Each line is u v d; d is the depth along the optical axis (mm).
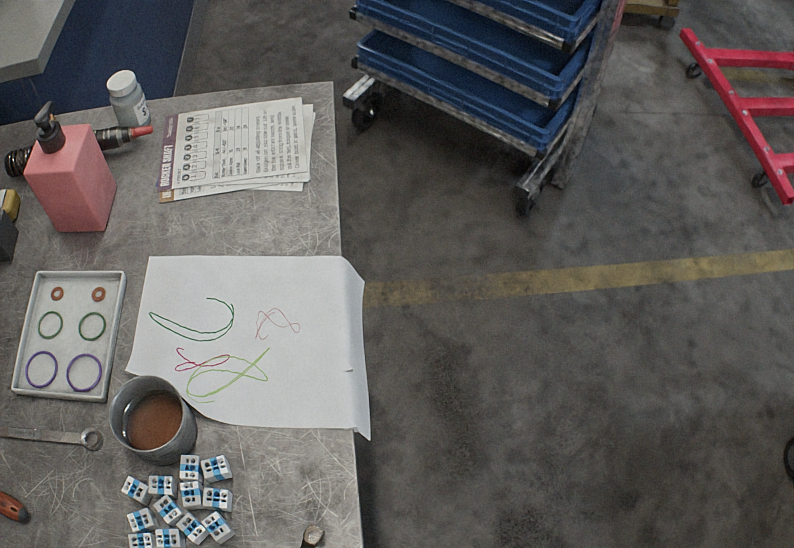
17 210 808
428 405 1618
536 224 1917
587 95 1648
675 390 1633
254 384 693
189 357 704
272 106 909
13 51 942
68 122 907
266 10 2469
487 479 1515
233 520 611
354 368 714
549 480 1511
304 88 935
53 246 784
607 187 2000
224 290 753
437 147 2071
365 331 1726
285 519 614
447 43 1610
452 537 1436
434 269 1830
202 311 735
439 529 1447
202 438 658
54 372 682
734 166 2074
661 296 1790
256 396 685
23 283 753
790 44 2541
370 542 1428
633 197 1981
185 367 698
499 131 1708
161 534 574
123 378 690
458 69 1846
